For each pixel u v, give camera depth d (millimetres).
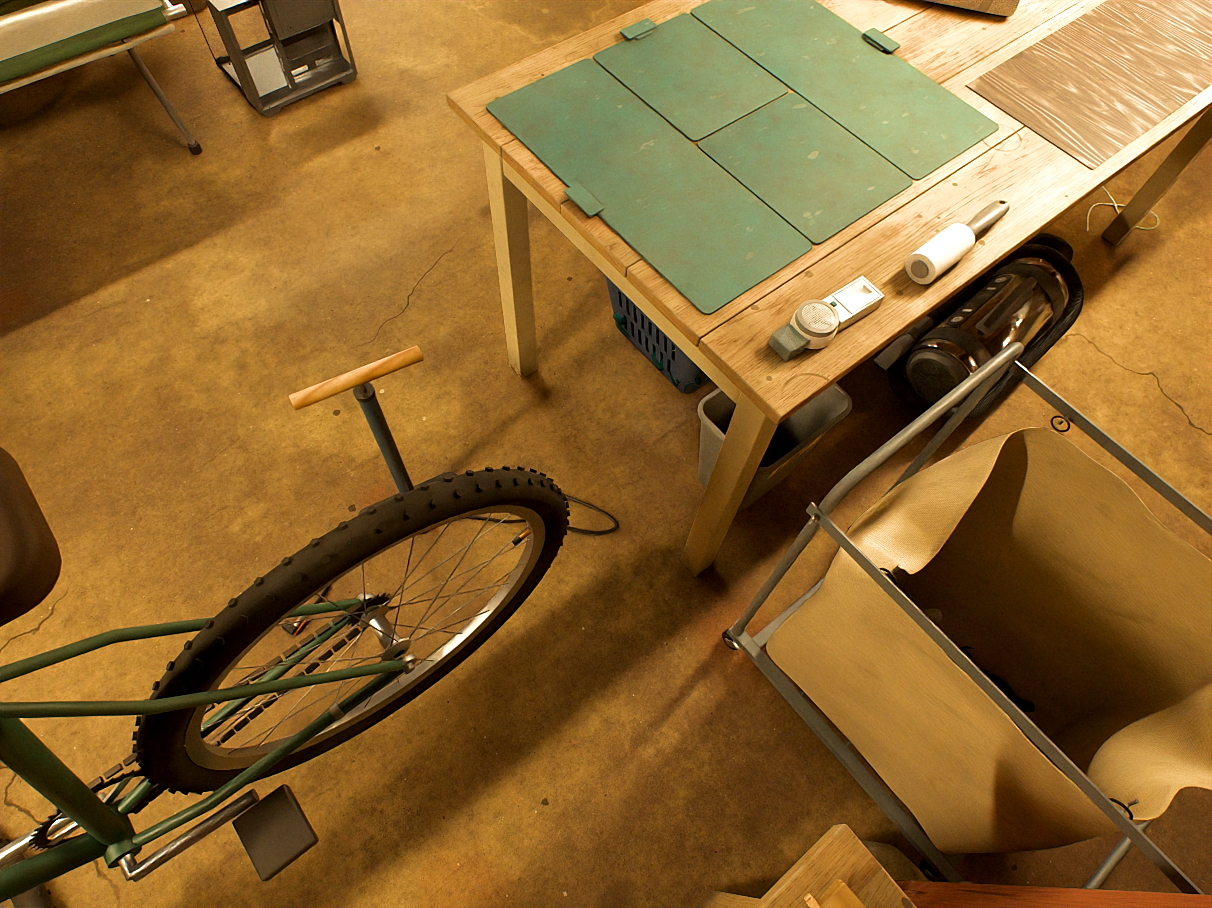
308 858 1482
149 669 1641
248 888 1454
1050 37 1476
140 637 797
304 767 1559
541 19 2796
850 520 1872
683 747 1605
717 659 1697
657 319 1261
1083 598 1355
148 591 1722
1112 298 2250
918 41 1458
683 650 1703
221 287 2146
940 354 1834
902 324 1124
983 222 1182
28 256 2173
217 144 2420
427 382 2019
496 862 1490
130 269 2164
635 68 1380
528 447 1936
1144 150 1332
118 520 1801
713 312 1119
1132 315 2222
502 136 1287
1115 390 2090
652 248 1173
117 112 2474
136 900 1438
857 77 1392
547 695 1646
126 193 2304
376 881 1467
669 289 1140
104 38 2010
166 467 1872
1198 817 1577
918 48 1447
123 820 1025
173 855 1012
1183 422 2048
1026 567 1437
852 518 1875
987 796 1144
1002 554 1472
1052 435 1209
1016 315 1870
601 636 1712
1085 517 1260
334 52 2589
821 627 1288
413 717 1614
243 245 2223
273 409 1962
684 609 1749
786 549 1829
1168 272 2308
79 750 1559
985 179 1280
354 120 2497
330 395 1339
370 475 1882
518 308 1785
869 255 1188
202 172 2358
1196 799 1594
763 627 1735
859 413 2023
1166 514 1913
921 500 1264
